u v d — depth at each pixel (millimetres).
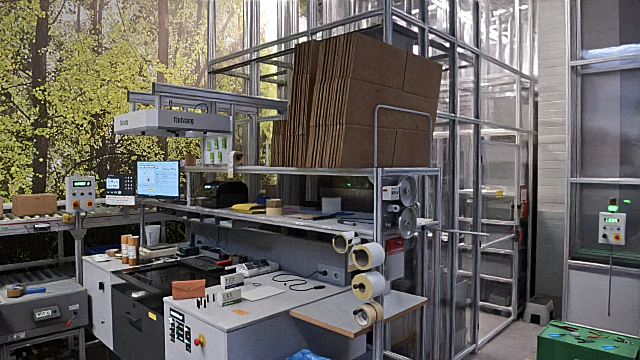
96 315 3281
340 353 2604
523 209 4876
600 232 4008
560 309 4802
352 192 3095
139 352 2711
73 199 3499
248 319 2111
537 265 4983
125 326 2864
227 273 3014
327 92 1982
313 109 2054
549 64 4853
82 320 3273
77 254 3607
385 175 2027
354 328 2024
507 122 5762
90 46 4230
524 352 3915
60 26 4017
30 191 3865
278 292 2549
